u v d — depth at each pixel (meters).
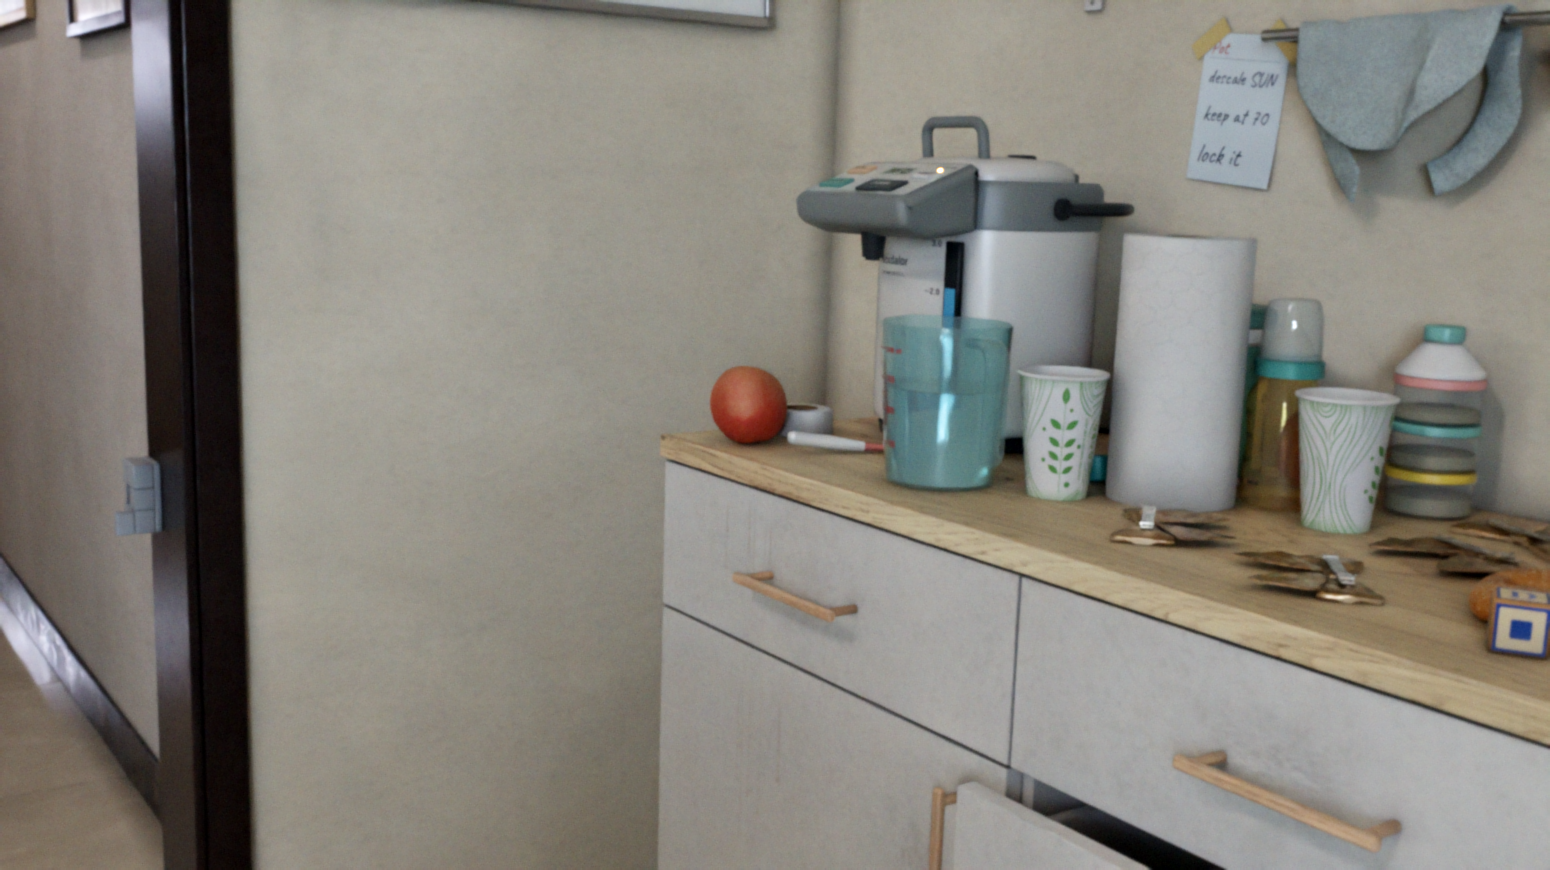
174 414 1.688
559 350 1.918
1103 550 1.162
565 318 1.915
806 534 1.414
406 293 1.793
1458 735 0.893
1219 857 1.045
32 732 3.014
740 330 2.067
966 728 1.250
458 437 1.858
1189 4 1.599
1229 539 1.181
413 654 1.869
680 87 1.957
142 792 2.718
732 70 1.997
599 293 1.937
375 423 1.796
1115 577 1.099
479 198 1.826
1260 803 0.966
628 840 2.093
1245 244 1.280
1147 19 1.646
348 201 1.737
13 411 3.634
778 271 2.088
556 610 1.973
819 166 2.099
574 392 1.939
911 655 1.301
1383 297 1.439
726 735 1.553
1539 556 1.185
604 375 1.959
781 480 1.434
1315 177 1.490
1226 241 1.270
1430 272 1.398
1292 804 0.948
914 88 1.964
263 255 1.692
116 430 2.729
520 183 1.853
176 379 1.670
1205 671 1.043
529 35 1.830
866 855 1.374
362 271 1.759
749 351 2.081
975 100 1.873
